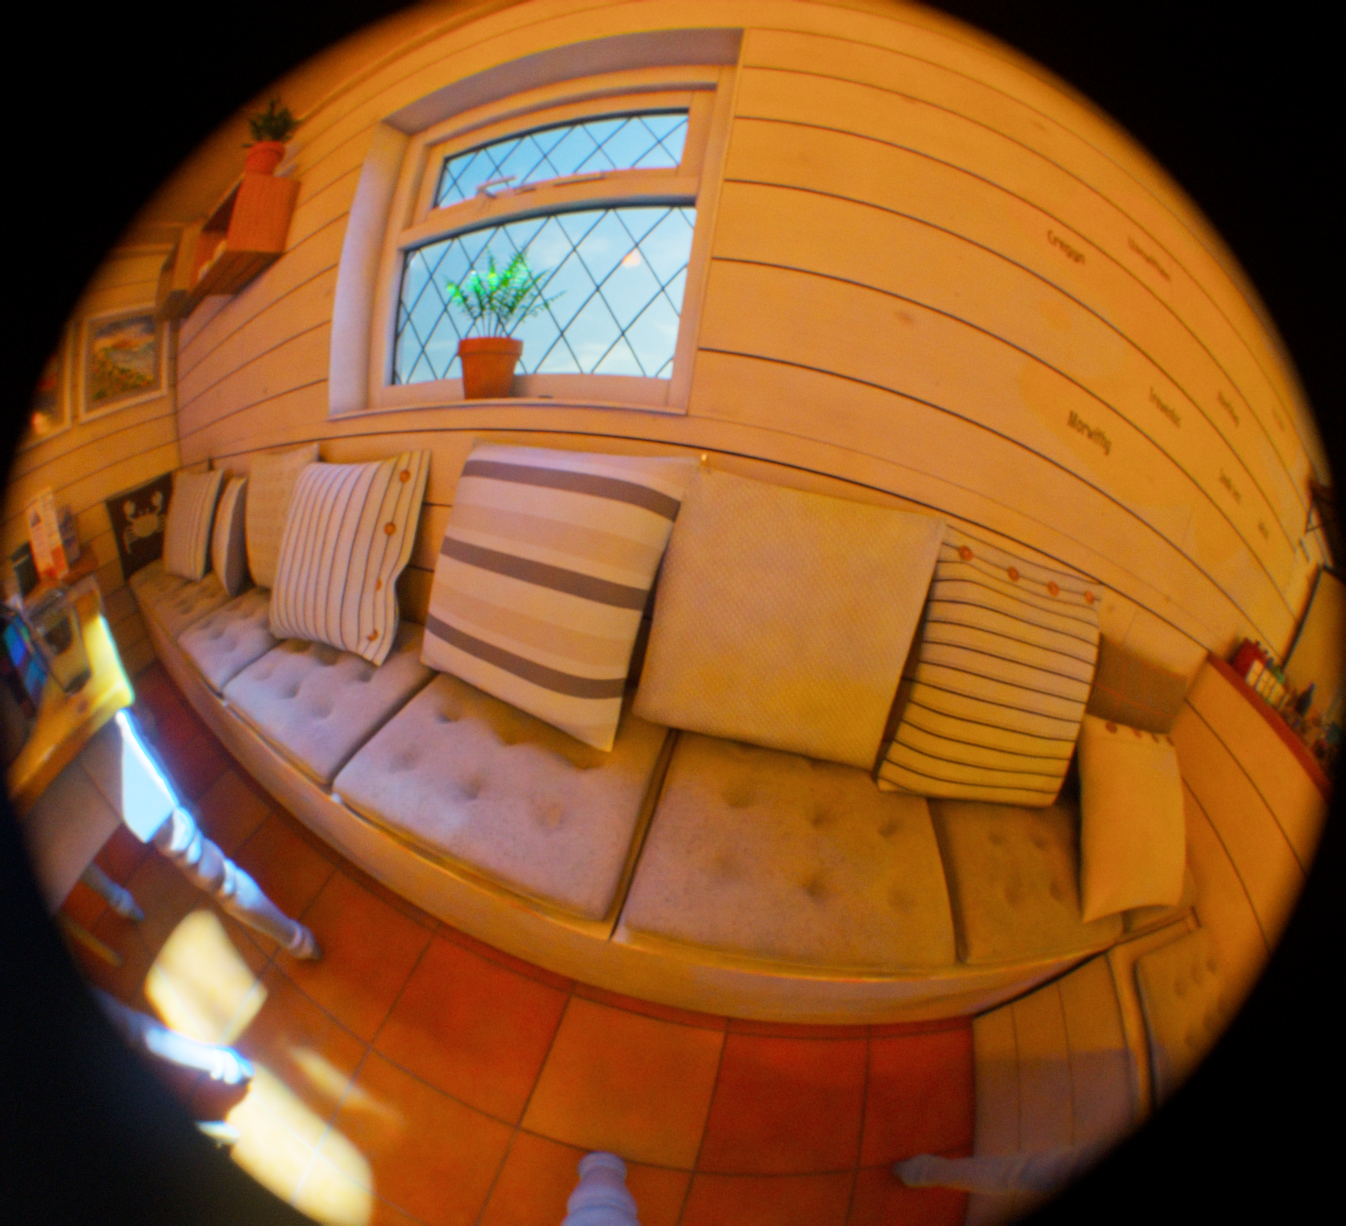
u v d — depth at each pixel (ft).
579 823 1.488
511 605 1.707
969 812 1.647
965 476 1.555
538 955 1.882
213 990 0.790
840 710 1.701
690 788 1.720
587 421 1.870
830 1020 1.745
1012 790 1.553
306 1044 0.948
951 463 1.549
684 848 1.445
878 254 1.138
